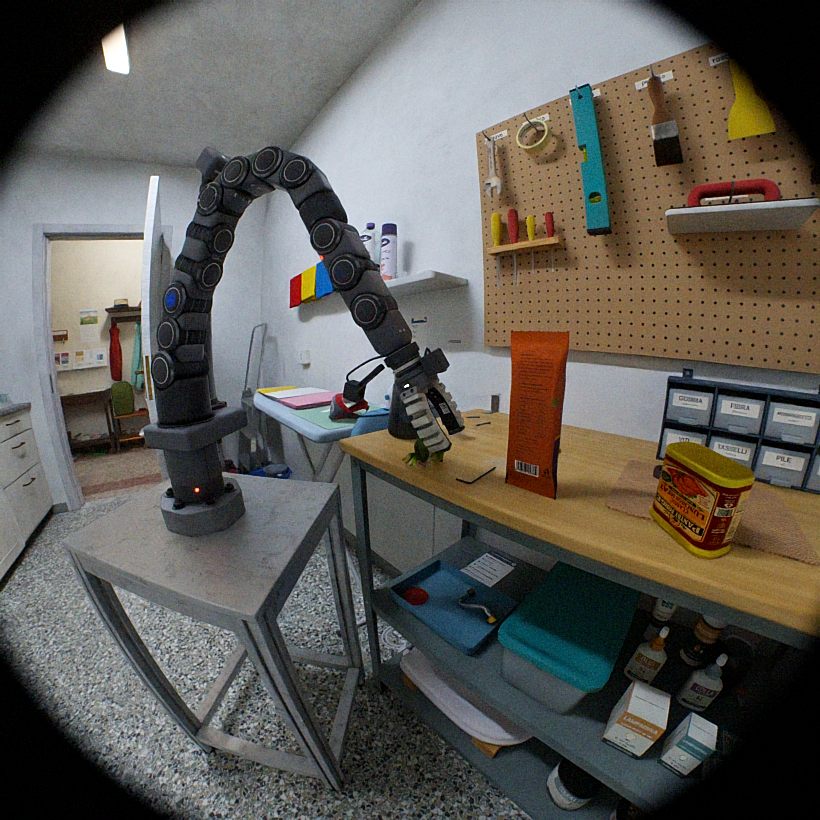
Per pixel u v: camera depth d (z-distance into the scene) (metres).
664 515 0.244
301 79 1.106
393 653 0.932
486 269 0.775
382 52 0.917
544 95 0.528
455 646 0.514
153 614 0.910
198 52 0.781
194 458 0.425
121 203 1.450
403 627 0.580
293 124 1.498
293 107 1.329
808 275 0.252
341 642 0.973
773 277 0.295
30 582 0.816
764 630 0.132
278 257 2.021
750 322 0.341
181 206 1.769
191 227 0.351
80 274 2.345
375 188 1.100
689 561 0.189
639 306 0.503
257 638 0.289
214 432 0.454
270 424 2.546
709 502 0.185
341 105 1.217
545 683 0.404
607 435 0.589
